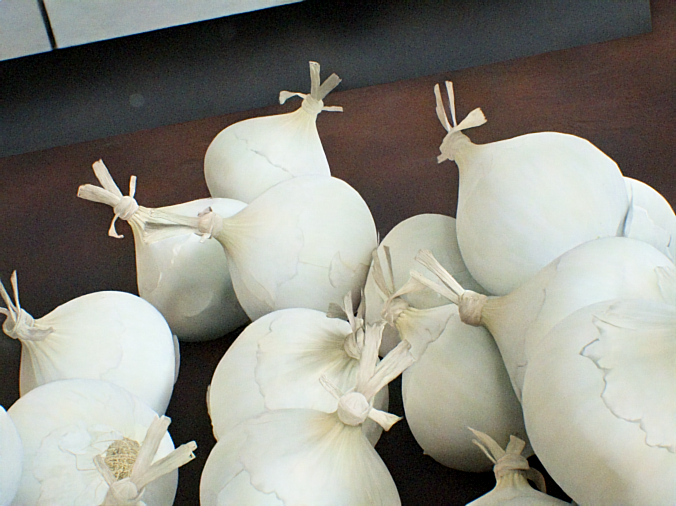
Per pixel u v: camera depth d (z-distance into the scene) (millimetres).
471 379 571
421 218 669
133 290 853
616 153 892
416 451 646
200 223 681
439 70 1086
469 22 1070
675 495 435
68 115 1097
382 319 643
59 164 1072
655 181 846
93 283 872
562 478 453
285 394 599
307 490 526
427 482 623
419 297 643
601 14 1069
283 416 553
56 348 655
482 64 1085
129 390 656
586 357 447
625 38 1075
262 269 680
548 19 1070
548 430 449
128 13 993
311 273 674
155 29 998
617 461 436
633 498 438
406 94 1060
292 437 538
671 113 932
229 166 839
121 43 1073
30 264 916
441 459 595
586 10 1067
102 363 655
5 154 1110
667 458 433
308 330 615
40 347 655
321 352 602
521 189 587
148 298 751
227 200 761
